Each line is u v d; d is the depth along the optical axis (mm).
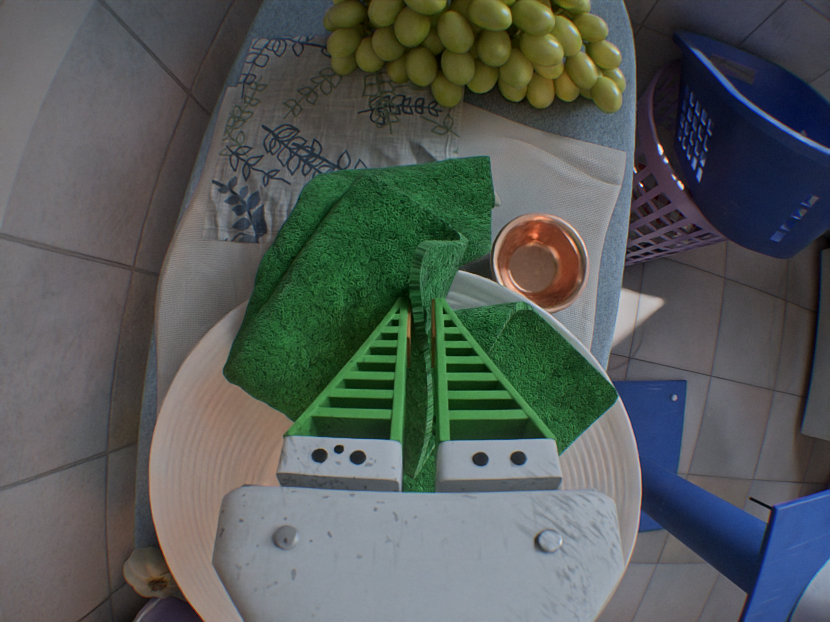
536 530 86
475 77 243
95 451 344
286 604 74
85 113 248
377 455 109
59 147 234
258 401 231
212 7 352
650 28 621
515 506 91
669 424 1082
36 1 154
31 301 243
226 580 80
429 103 272
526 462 107
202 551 225
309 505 92
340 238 194
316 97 274
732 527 507
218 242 273
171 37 313
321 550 83
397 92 273
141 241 376
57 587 268
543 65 223
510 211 269
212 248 273
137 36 270
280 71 277
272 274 205
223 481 230
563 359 216
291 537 84
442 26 203
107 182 302
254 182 273
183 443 225
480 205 236
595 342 264
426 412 183
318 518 89
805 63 492
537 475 104
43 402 267
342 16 215
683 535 617
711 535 537
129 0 239
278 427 232
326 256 192
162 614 248
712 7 497
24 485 241
